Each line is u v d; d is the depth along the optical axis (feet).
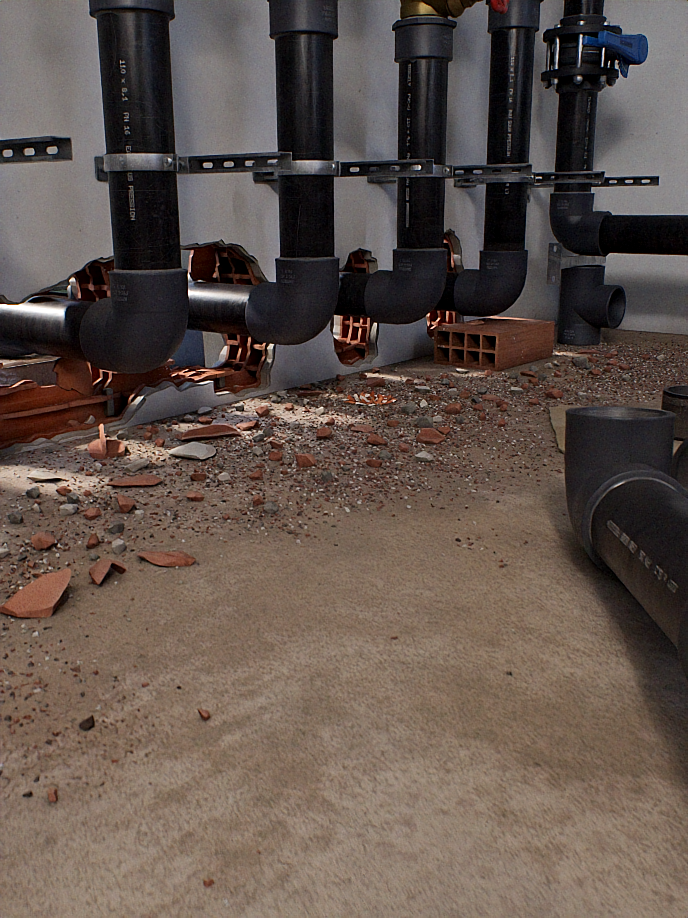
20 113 4.915
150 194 4.685
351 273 7.393
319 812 2.140
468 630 3.043
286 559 3.659
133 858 1.993
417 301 6.918
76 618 3.150
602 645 2.935
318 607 3.223
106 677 2.756
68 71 5.100
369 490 4.529
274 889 1.901
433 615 3.155
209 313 6.399
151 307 4.805
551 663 2.823
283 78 5.546
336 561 3.635
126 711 2.570
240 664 2.828
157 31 4.526
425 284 6.854
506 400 6.558
